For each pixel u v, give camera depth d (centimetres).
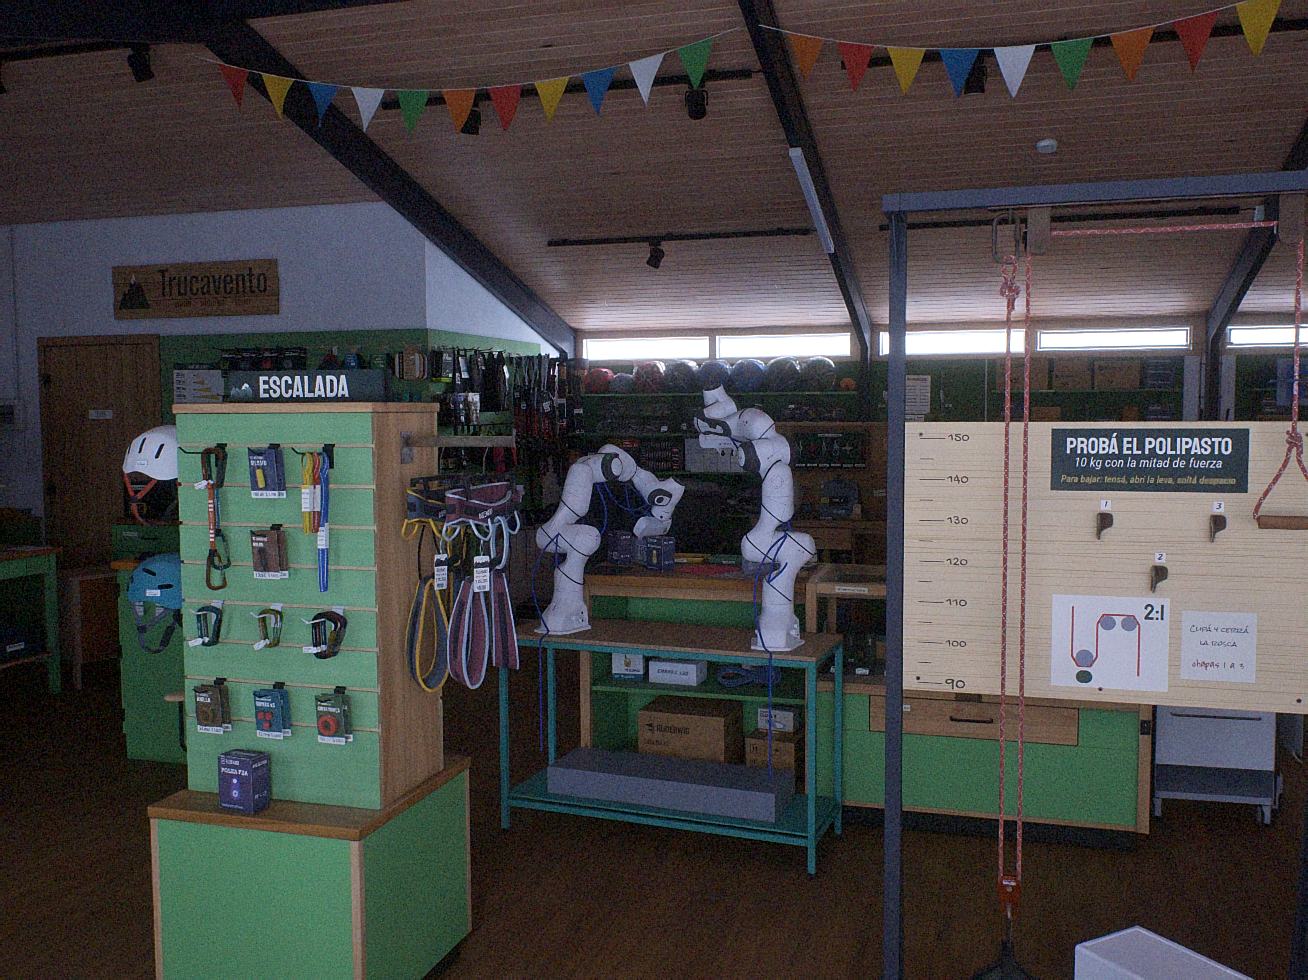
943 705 417.5
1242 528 261.0
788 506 393.4
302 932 278.6
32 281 812.6
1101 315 844.0
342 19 533.9
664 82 560.9
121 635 518.3
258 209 757.2
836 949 334.0
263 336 760.3
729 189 681.0
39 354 813.7
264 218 756.4
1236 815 441.5
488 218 746.8
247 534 290.0
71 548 818.7
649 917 355.7
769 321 906.7
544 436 844.0
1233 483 260.9
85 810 454.0
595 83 479.5
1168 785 441.8
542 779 442.3
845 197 681.0
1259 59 515.3
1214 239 702.9
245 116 633.1
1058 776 408.2
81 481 812.3
